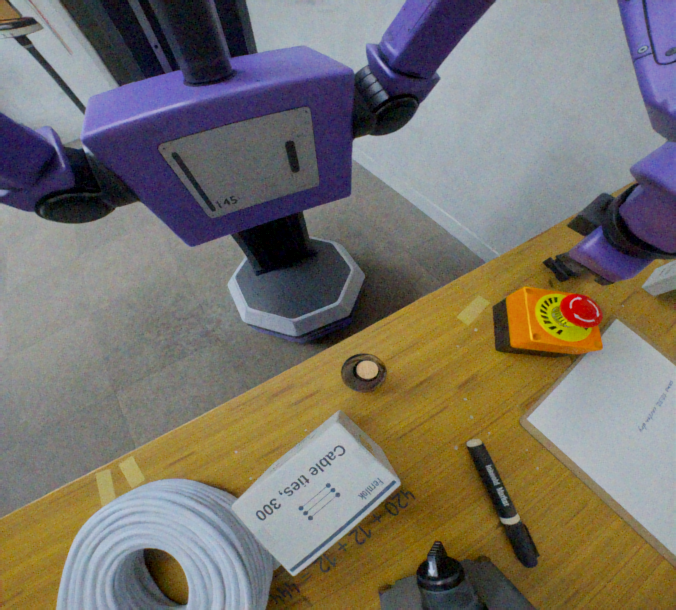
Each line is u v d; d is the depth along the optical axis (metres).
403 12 0.240
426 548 0.201
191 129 0.263
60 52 1.336
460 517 0.212
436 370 0.274
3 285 1.192
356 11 0.840
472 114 0.816
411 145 1.142
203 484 0.211
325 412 0.256
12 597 0.173
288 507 0.141
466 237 1.222
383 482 0.147
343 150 0.381
